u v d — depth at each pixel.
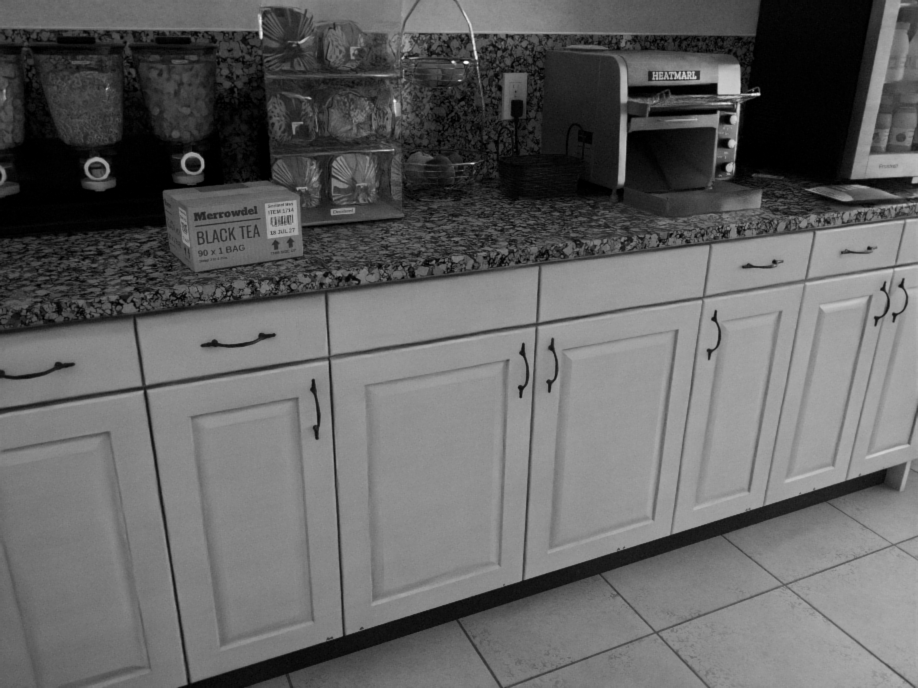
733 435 1.919
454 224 1.615
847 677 1.692
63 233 1.501
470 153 2.027
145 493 1.319
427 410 1.507
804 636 1.804
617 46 2.103
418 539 1.608
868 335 2.010
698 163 1.955
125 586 1.366
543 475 1.694
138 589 1.375
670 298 1.674
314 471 1.446
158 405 1.277
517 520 1.707
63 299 1.154
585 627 1.821
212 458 1.350
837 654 1.754
